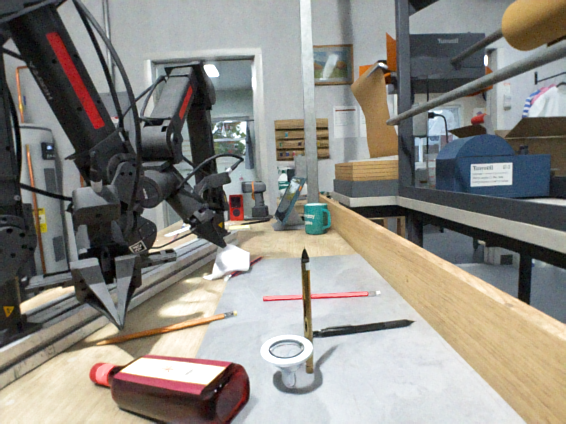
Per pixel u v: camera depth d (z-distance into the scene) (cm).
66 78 41.1
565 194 87.5
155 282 61.9
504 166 91.3
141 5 286.6
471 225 74.9
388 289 57.2
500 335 29.1
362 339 41.0
